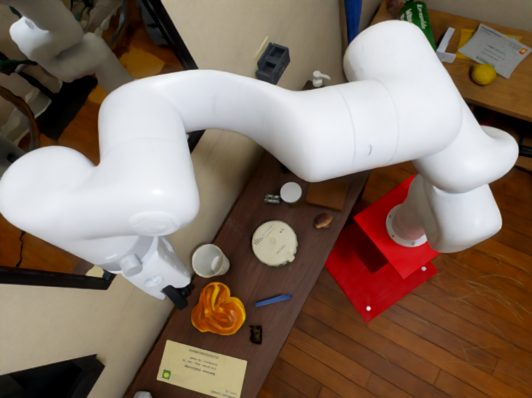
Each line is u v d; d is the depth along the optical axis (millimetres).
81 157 266
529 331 1467
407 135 286
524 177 1650
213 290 912
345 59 347
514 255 1560
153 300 911
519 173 1659
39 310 566
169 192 243
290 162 309
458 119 296
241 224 996
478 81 1311
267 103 288
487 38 1359
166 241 451
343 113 271
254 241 936
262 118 305
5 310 508
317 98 276
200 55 645
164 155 255
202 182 869
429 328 1537
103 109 281
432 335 1527
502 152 366
